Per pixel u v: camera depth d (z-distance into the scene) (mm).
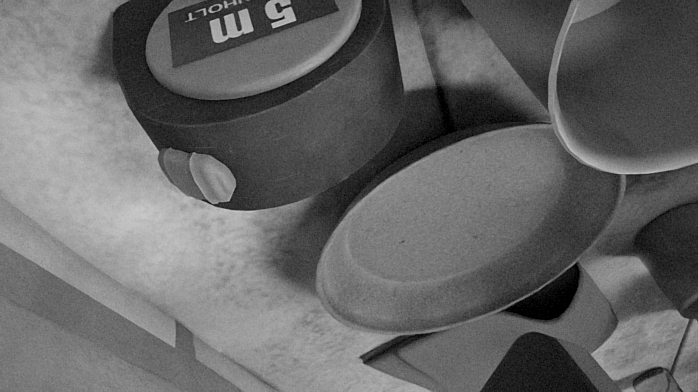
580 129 155
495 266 312
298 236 259
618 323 450
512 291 311
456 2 190
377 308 295
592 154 149
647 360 547
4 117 175
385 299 299
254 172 128
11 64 164
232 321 297
